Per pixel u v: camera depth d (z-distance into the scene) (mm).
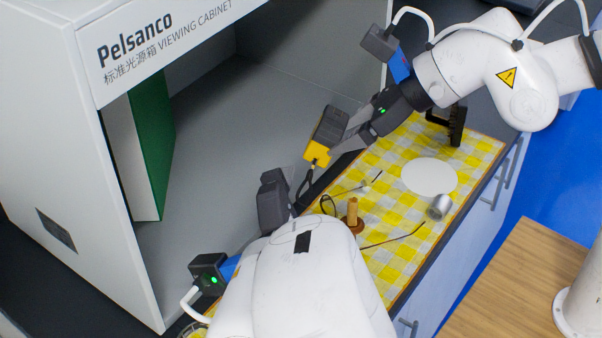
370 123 749
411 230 1081
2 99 743
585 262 908
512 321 990
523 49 678
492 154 1228
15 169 880
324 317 356
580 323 944
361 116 850
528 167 2443
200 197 1103
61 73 593
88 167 692
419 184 1164
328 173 1191
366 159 1219
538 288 1038
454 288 1721
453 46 708
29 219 995
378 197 1141
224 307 485
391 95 780
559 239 1119
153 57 660
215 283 618
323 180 1177
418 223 1093
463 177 1179
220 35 1380
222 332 464
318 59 1308
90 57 585
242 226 1052
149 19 630
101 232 798
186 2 667
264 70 1402
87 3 573
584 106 2749
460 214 1109
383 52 736
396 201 1133
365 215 1108
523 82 677
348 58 1255
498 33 665
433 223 1092
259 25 1355
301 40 1305
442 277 1467
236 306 478
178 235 1037
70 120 646
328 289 369
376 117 746
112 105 875
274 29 1334
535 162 2465
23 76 658
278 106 1300
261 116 1275
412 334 1226
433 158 1218
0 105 761
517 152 1411
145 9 619
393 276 1007
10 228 1088
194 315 580
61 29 542
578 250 1098
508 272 1065
